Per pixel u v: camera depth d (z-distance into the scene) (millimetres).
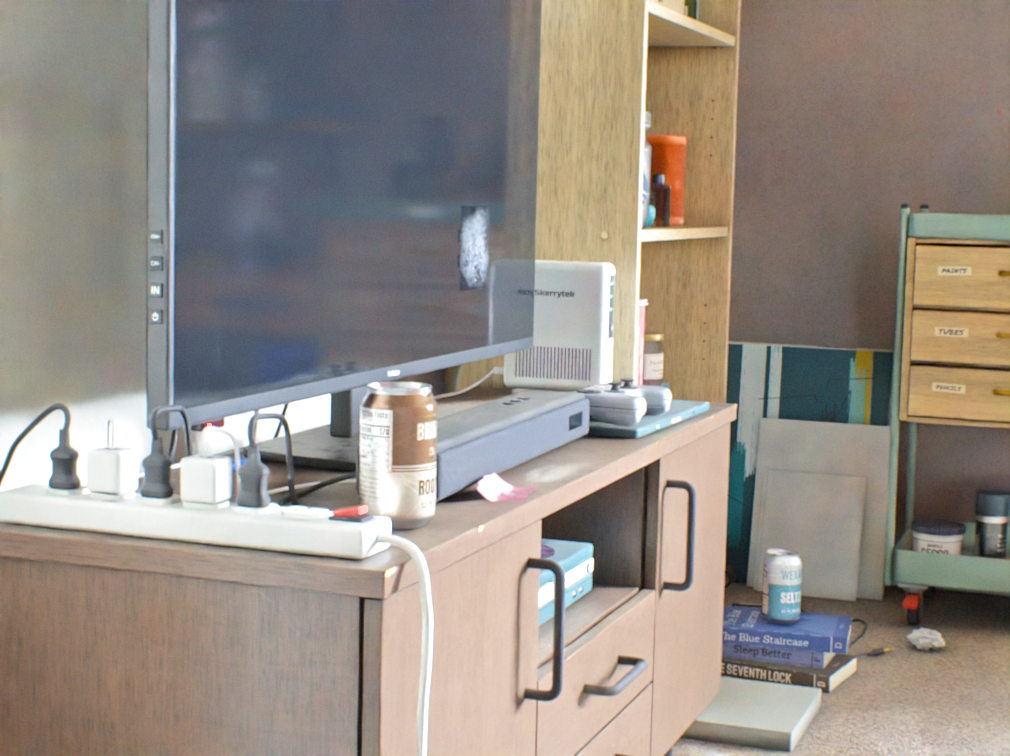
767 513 3613
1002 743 2612
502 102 2228
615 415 2066
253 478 1391
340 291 1809
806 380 3652
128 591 1405
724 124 3030
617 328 2512
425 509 1475
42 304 1676
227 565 1362
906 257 3241
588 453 1942
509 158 2265
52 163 1678
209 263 1551
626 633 1993
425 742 1348
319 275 1760
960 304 3188
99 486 1438
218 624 1379
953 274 3187
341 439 1916
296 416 2200
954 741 2616
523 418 1817
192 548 1381
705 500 2328
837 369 3633
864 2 3606
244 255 1611
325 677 1349
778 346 3680
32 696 1448
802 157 3680
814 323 3702
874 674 2978
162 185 1483
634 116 2475
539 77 2359
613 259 2505
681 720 2272
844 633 2905
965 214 3517
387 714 1350
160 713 1405
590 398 2075
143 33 1816
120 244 1798
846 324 3679
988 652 3142
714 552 2397
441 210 2056
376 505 1467
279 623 1359
